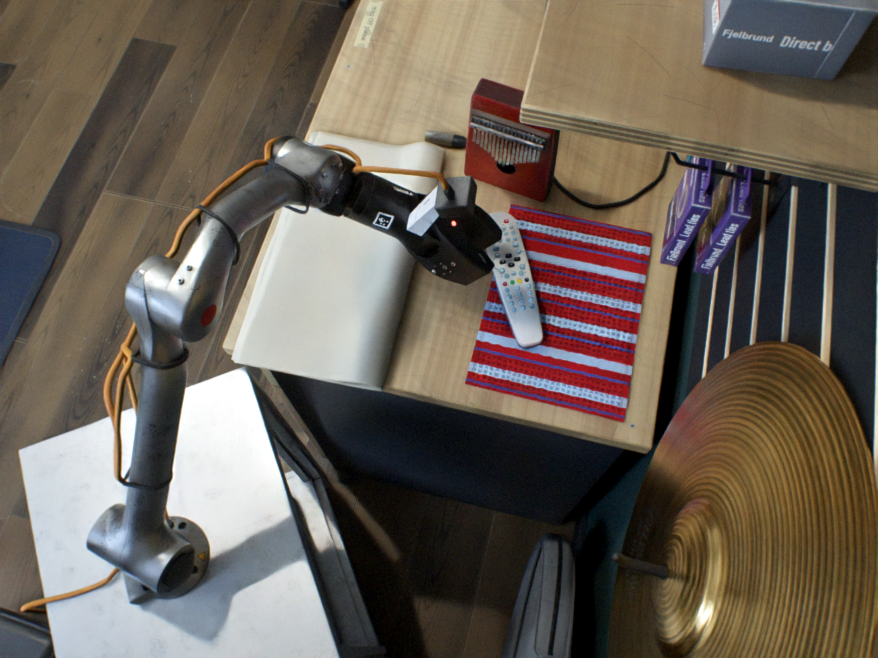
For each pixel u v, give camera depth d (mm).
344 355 1005
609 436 964
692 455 612
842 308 495
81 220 2059
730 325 770
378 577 1661
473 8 1271
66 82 2264
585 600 1388
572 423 972
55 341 1912
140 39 2327
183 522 982
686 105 480
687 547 530
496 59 1224
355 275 1061
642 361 1005
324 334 1024
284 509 996
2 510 1738
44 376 1874
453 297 1050
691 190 695
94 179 2114
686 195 715
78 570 969
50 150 2160
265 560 969
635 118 476
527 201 1111
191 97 2226
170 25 2348
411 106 1188
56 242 2026
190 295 681
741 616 464
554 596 1134
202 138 2163
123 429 1045
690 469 604
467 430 1149
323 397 1188
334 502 1730
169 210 2065
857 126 470
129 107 2217
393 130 1170
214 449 1031
